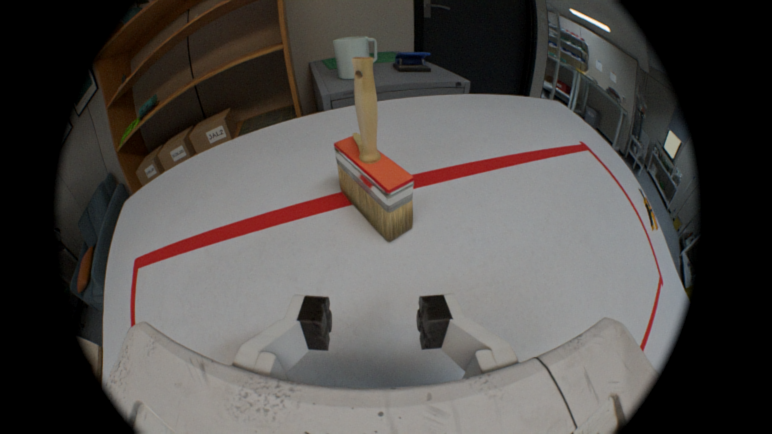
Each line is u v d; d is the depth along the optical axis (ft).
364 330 0.623
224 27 1.966
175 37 1.102
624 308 0.454
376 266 0.763
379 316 0.650
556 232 0.804
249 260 0.786
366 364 0.554
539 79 4.391
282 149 1.277
